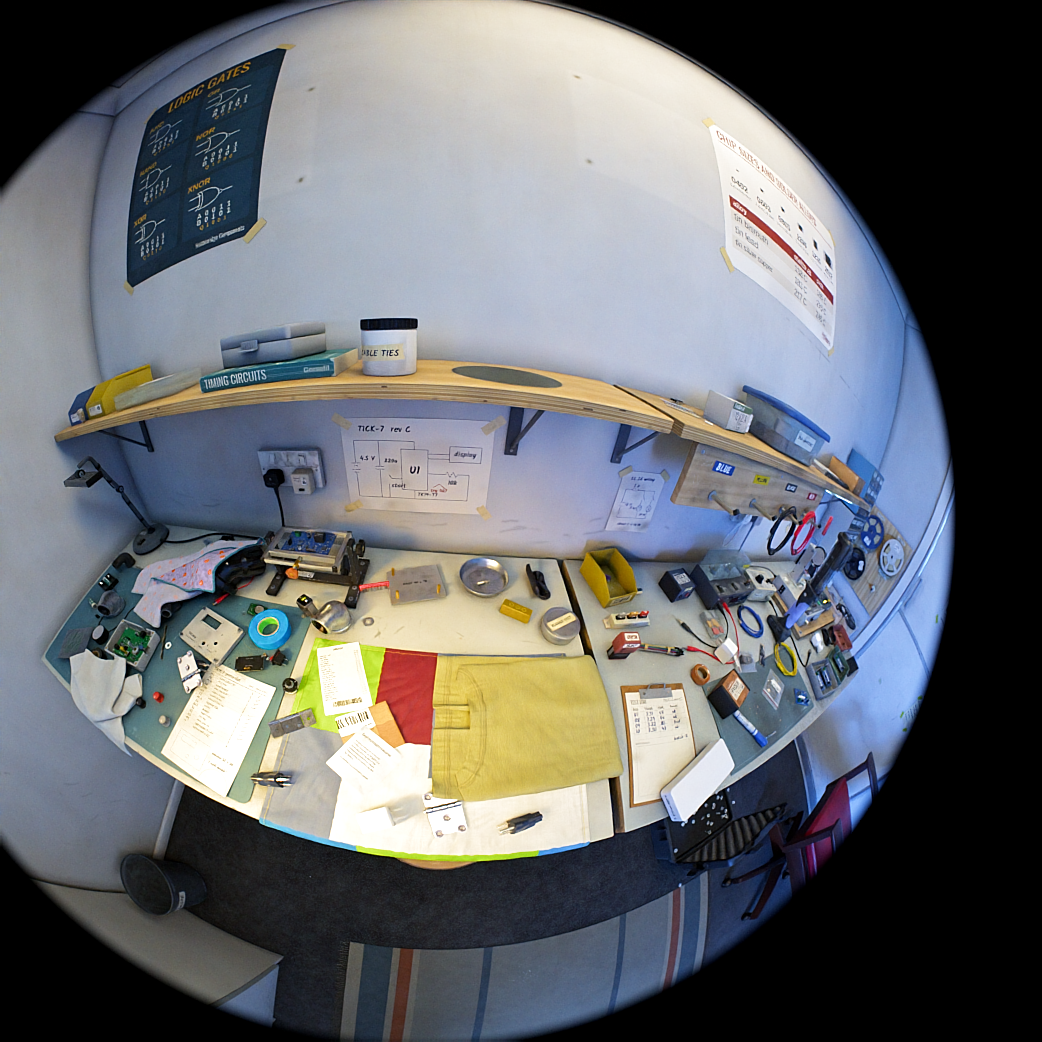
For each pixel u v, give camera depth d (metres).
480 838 0.242
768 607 0.477
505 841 0.234
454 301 0.418
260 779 0.278
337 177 0.282
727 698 0.299
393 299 0.423
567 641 0.487
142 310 0.401
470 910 0.422
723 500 0.337
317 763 0.327
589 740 0.338
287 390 0.317
